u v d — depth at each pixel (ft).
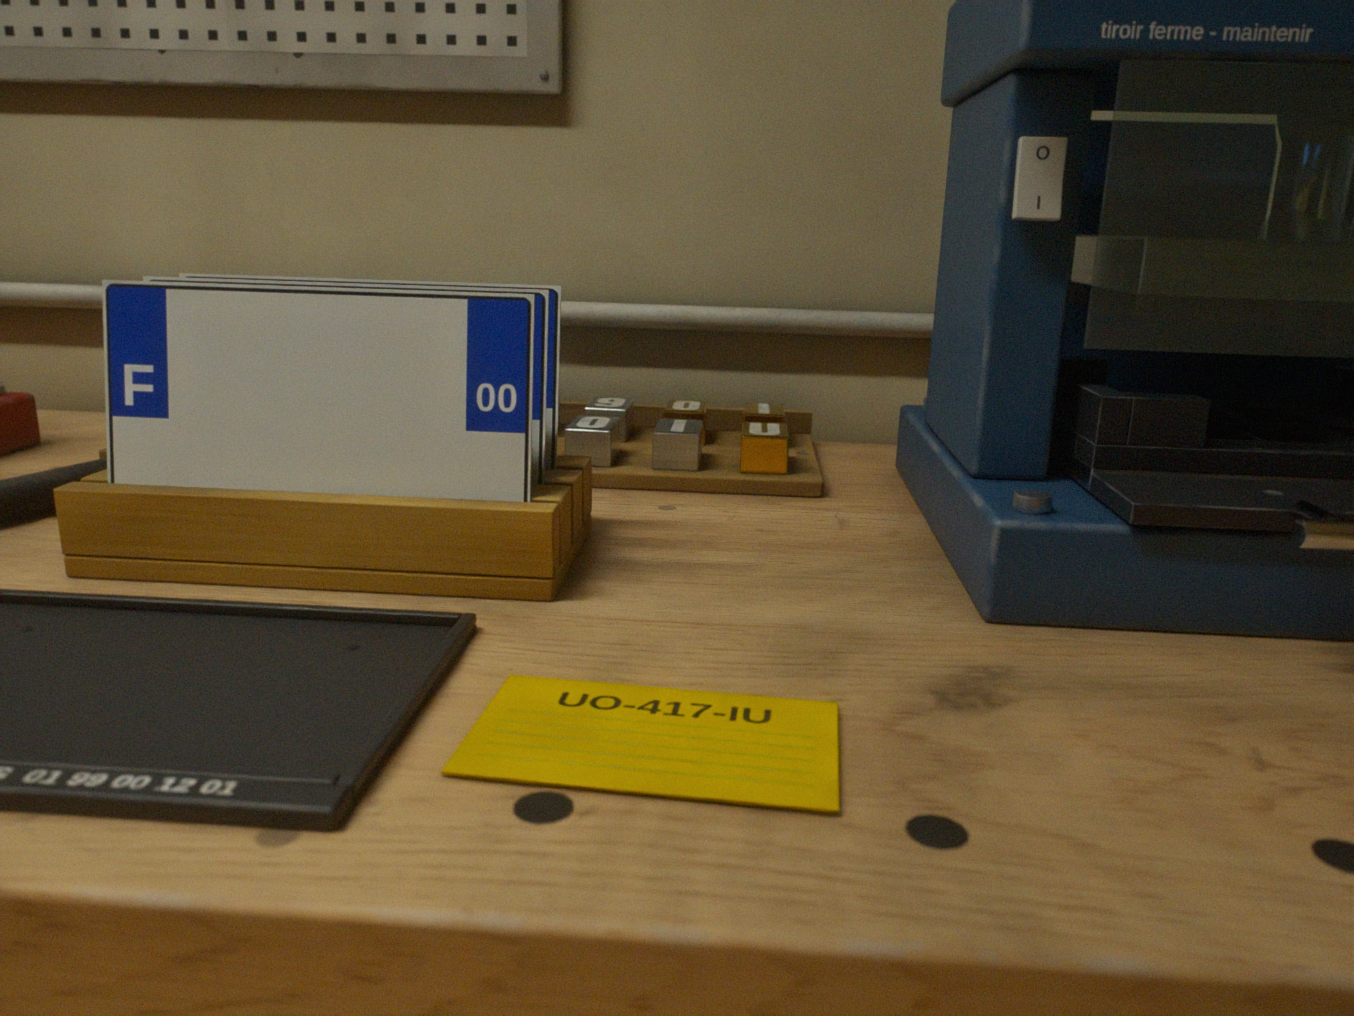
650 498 2.253
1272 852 1.019
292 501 1.609
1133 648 1.513
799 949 0.875
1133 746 1.223
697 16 2.657
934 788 1.118
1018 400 1.754
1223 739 1.246
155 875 0.934
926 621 1.593
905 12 2.623
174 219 2.880
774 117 2.708
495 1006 0.909
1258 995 0.856
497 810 1.052
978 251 1.811
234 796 1.015
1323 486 1.646
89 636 1.422
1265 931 0.903
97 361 3.002
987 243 1.744
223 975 0.920
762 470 2.325
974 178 1.872
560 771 1.114
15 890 0.915
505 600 1.629
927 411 2.250
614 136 2.747
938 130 2.690
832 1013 0.888
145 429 1.675
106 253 2.918
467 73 2.680
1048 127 1.640
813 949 0.875
